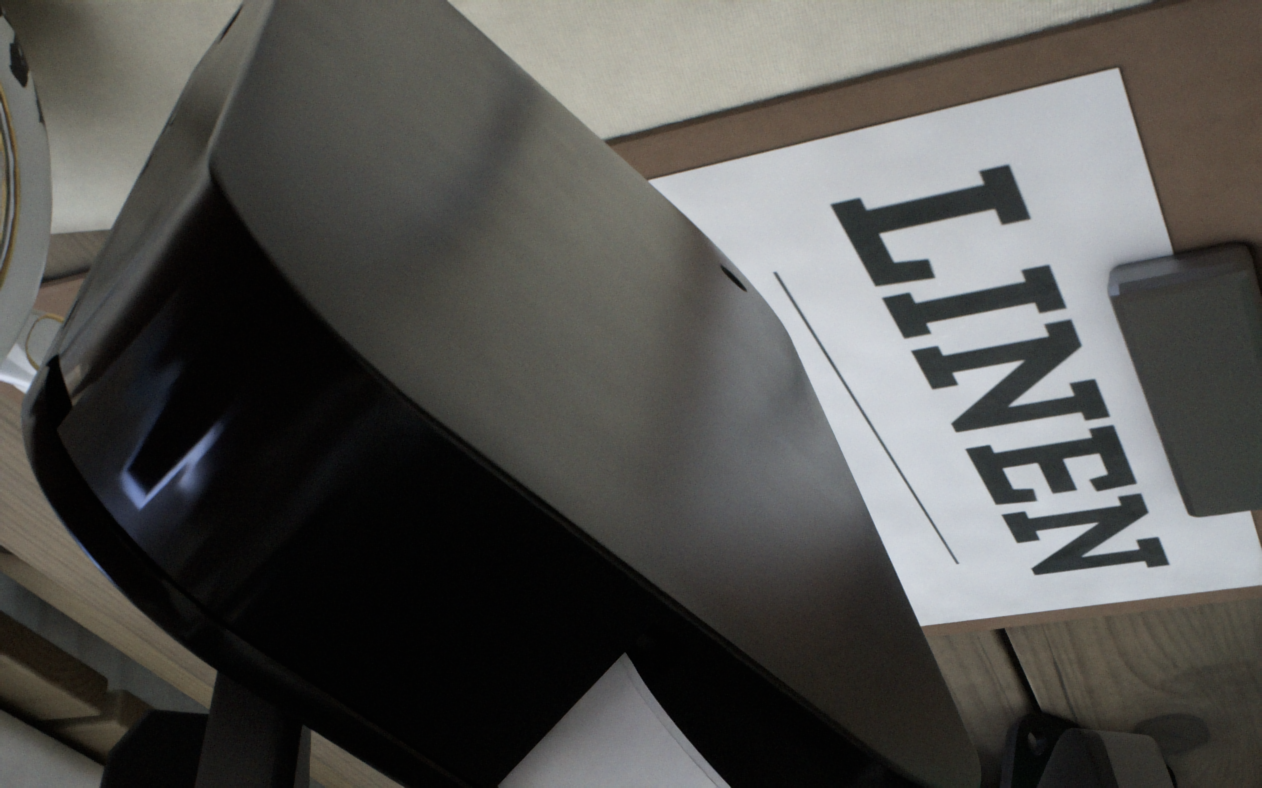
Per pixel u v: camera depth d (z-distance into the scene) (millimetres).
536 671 119
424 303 123
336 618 114
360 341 108
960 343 400
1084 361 403
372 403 107
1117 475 449
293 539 111
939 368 410
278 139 125
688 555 127
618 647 119
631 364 155
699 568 127
